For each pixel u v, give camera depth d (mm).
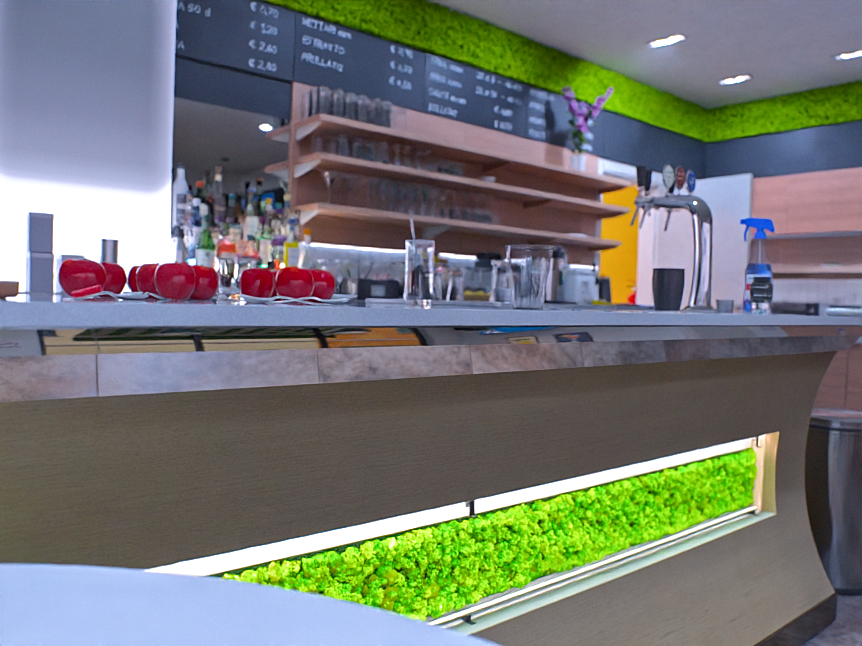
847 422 2444
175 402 893
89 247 2653
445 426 1235
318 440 1070
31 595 560
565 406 1435
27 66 2485
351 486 1143
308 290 1318
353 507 1157
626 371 1515
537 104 4850
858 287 5640
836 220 5457
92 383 780
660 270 1795
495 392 1277
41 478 830
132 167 2739
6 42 2438
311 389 1016
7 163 2462
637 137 5616
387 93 4044
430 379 1156
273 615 544
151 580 601
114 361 775
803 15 4173
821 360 2203
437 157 4310
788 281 6075
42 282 2435
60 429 819
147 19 2744
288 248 3275
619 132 5461
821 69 5105
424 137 3893
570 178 4907
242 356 871
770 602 2021
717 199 5450
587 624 1552
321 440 1074
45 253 2436
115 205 2706
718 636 1820
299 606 562
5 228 2469
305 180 3739
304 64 3695
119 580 599
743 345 1715
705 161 6298
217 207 3347
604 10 4239
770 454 2195
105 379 786
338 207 3561
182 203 3236
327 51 3779
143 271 1310
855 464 2446
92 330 755
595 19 4381
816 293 5897
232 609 552
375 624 535
